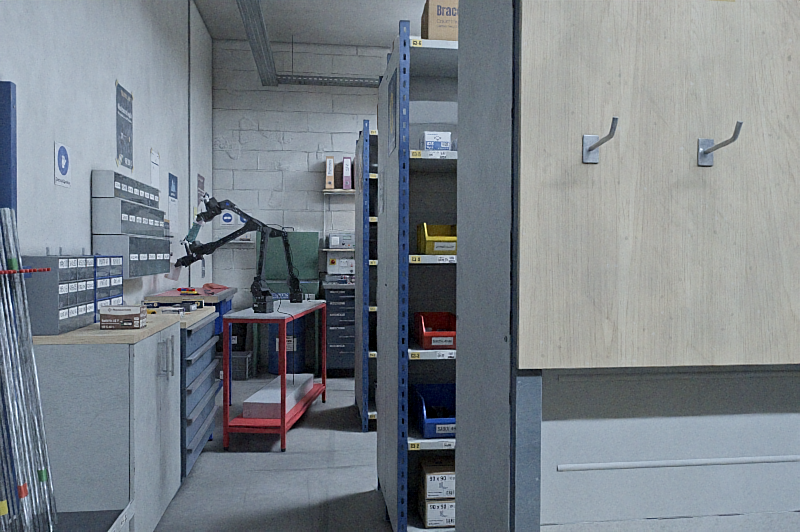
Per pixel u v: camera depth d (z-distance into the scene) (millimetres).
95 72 3053
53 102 2564
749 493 1088
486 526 1163
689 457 1072
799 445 1098
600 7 943
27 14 2330
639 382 1057
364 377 4209
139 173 3822
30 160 2358
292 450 3836
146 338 2415
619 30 948
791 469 1097
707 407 1074
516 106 951
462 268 1356
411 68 2682
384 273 2873
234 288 4823
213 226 6534
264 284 4008
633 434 1058
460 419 1372
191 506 2984
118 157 3405
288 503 3025
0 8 2130
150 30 4070
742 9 973
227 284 6564
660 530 1067
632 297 959
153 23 4145
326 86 6656
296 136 6626
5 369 1839
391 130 2592
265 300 3962
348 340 6037
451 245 2471
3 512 1732
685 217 968
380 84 3068
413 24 6056
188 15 5269
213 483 3282
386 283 2792
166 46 4509
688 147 966
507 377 1038
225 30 6245
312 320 6686
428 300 2836
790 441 1096
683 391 1068
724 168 974
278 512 2920
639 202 957
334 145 6679
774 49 981
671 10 958
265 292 4042
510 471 1033
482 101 1197
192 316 3311
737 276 981
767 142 983
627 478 1058
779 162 986
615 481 1055
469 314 1294
